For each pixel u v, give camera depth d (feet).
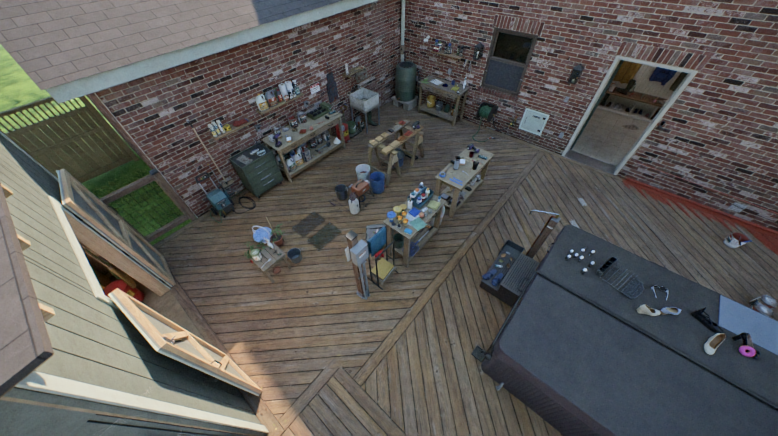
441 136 22.848
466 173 15.751
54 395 3.948
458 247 15.671
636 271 10.883
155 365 7.022
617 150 20.851
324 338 12.686
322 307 13.649
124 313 7.072
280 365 12.013
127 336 6.924
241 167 16.496
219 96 15.403
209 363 8.187
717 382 8.323
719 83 13.750
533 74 18.870
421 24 21.976
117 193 14.010
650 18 13.992
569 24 16.154
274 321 13.276
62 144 20.572
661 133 16.290
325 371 11.799
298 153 19.428
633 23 14.475
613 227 16.205
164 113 13.883
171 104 13.924
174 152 15.054
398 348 12.294
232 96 15.916
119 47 11.285
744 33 12.434
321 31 18.122
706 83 14.028
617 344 9.123
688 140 15.700
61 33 10.778
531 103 20.029
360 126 23.795
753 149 14.283
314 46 18.262
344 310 13.511
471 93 22.595
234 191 17.923
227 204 17.432
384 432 11.464
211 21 13.195
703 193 16.640
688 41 13.620
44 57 10.244
